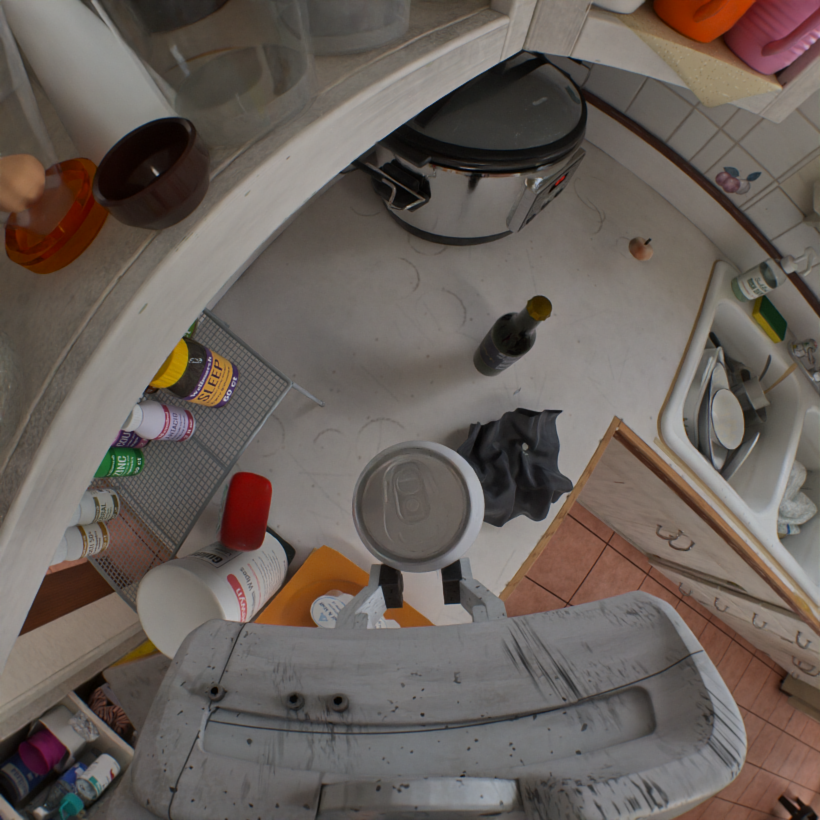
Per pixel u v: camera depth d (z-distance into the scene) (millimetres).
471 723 74
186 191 89
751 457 607
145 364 119
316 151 124
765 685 1289
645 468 601
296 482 459
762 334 549
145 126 82
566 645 92
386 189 383
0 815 248
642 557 1375
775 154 354
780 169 366
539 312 302
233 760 61
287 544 437
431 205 409
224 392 298
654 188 584
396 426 479
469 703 79
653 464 507
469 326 506
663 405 510
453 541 139
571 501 478
